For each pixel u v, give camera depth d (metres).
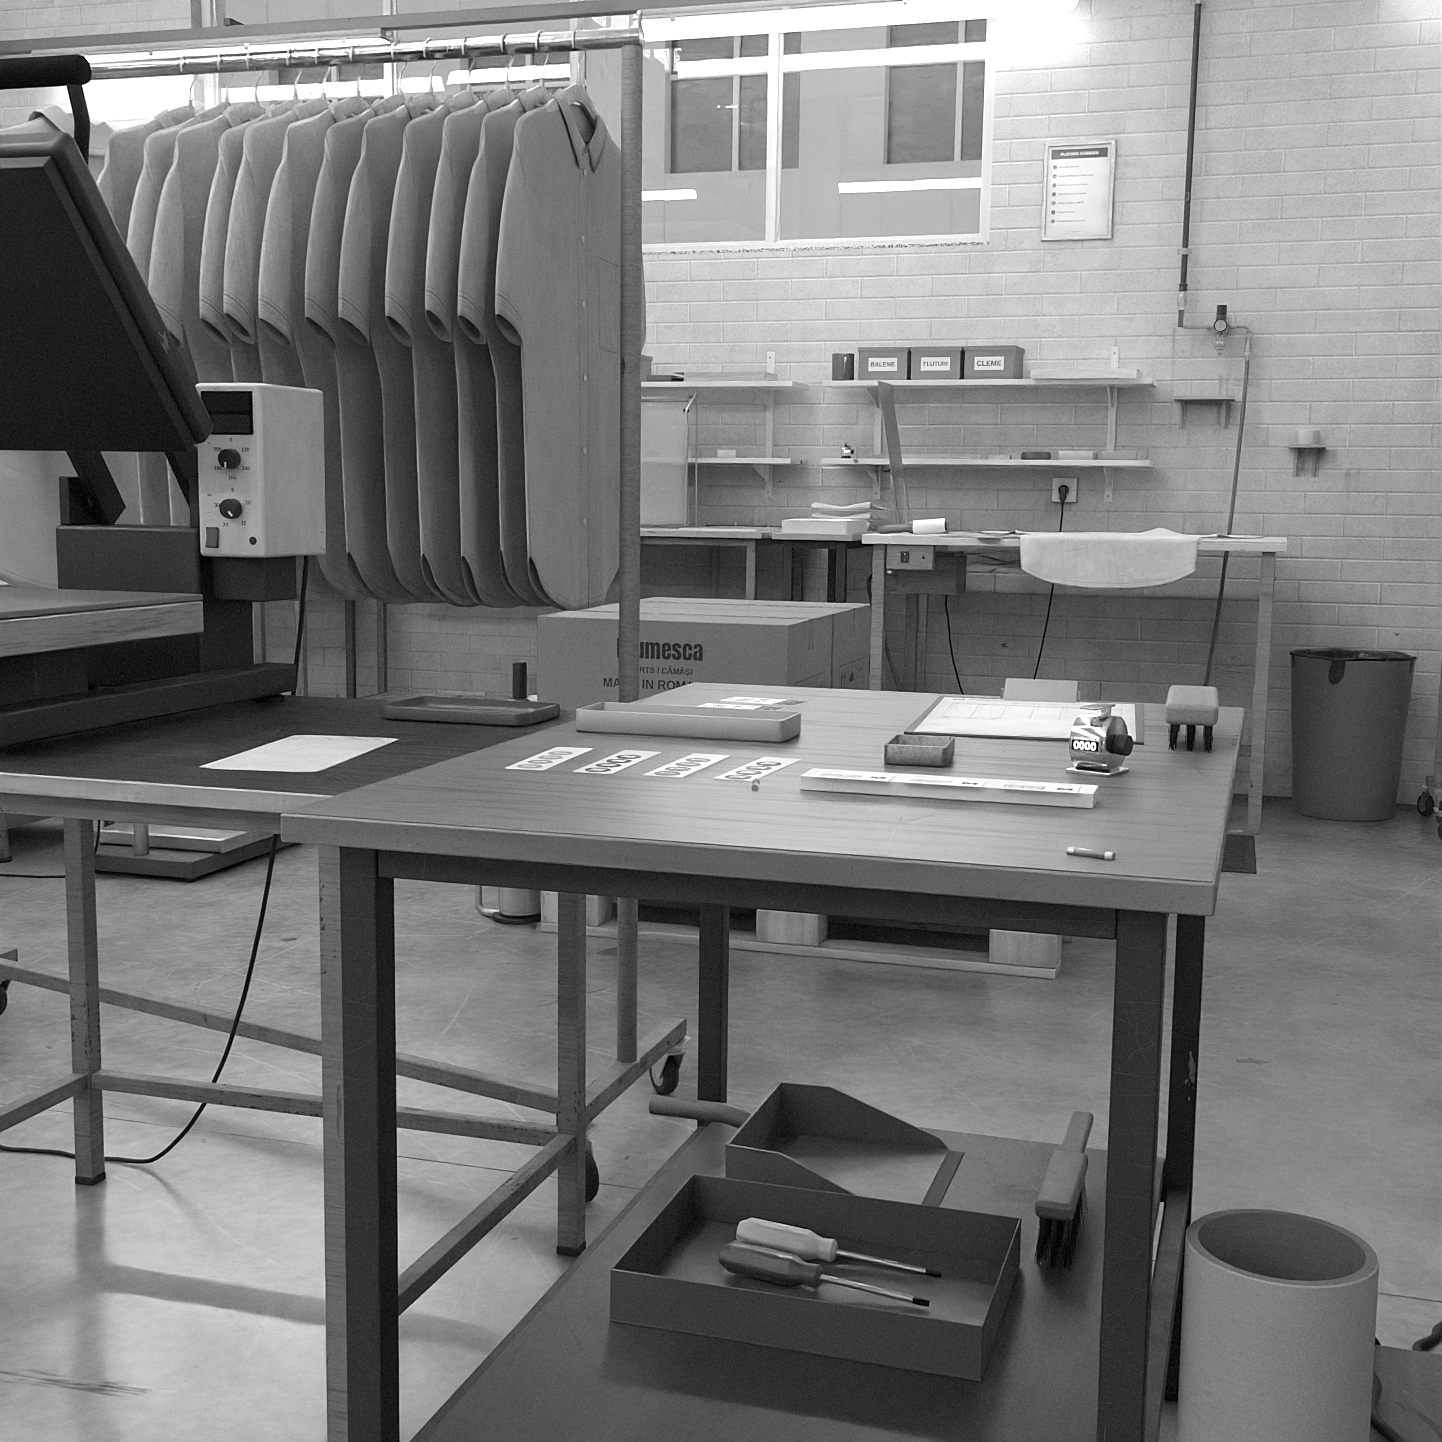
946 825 1.254
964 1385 1.511
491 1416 1.451
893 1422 1.450
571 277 2.630
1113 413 6.160
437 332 2.492
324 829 1.263
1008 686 2.003
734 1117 1.979
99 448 2.176
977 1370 1.517
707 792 1.378
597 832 1.212
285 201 2.535
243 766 1.853
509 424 2.580
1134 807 1.336
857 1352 1.548
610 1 6.346
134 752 1.943
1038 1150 2.050
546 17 6.434
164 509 2.796
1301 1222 1.201
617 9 6.342
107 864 4.673
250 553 2.265
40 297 2.013
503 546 2.576
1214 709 1.618
